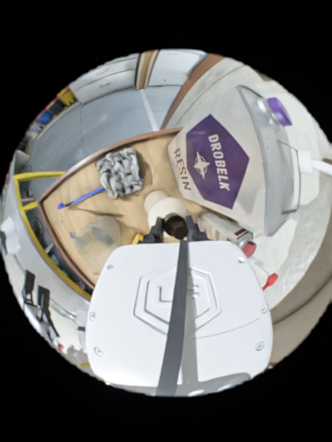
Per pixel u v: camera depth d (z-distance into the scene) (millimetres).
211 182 138
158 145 226
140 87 504
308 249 97
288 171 70
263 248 253
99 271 299
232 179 99
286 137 53
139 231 294
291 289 135
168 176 264
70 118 393
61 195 183
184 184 235
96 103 456
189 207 312
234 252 64
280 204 80
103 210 244
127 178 217
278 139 51
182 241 76
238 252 64
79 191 203
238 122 52
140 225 289
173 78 423
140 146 215
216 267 55
